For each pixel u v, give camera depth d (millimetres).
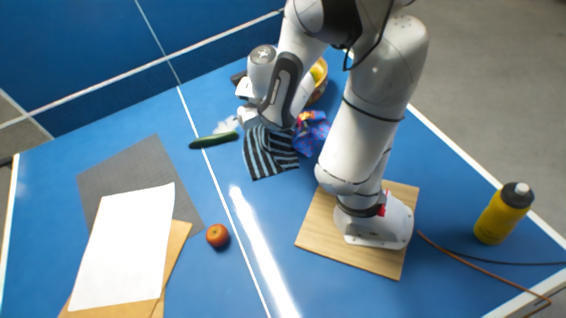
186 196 1136
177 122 1382
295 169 1124
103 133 1426
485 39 2474
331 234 949
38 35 1462
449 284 825
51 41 1496
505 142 1910
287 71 651
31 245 1132
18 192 1300
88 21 1503
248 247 982
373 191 775
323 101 1300
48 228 1164
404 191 990
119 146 1357
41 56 1520
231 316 872
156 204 1136
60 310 970
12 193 1303
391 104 513
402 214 879
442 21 2700
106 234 1095
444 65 2386
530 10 2581
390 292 838
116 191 1208
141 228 1084
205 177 1175
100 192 1219
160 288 946
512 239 862
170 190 1159
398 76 467
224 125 1319
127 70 1719
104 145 1377
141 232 1074
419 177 1020
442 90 2243
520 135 1920
